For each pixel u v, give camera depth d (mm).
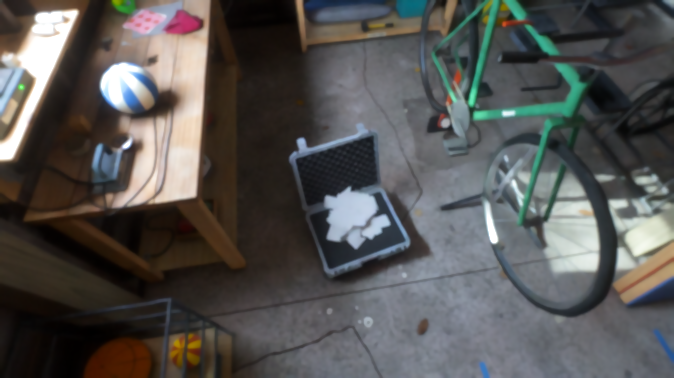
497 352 1748
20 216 1293
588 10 3309
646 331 1788
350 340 1792
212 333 1549
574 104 993
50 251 1315
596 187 965
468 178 2331
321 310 1877
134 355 1340
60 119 1611
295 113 2696
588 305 1045
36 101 1108
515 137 1285
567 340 1772
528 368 1706
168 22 1842
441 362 1728
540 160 1112
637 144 2463
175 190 1259
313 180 1932
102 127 1438
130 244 2037
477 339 1783
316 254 2054
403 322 1835
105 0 2176
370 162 1993
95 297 1310
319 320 1849
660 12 3347
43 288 1074
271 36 3254
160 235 1946
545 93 2765
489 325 1819
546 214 1261
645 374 1682
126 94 1324
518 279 1422
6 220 1253
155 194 1243
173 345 1422
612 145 2462
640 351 1738
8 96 1060
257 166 2420
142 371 1345
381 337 1797
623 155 2412
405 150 2473
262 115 2691
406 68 2965
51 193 1262
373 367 1722
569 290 1910
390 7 3109
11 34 1314
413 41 3170
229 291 1943
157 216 2013
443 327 1818
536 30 1078
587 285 1923
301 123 2637
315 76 2930
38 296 1058
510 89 2798
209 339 1536
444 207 2172
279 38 3235
